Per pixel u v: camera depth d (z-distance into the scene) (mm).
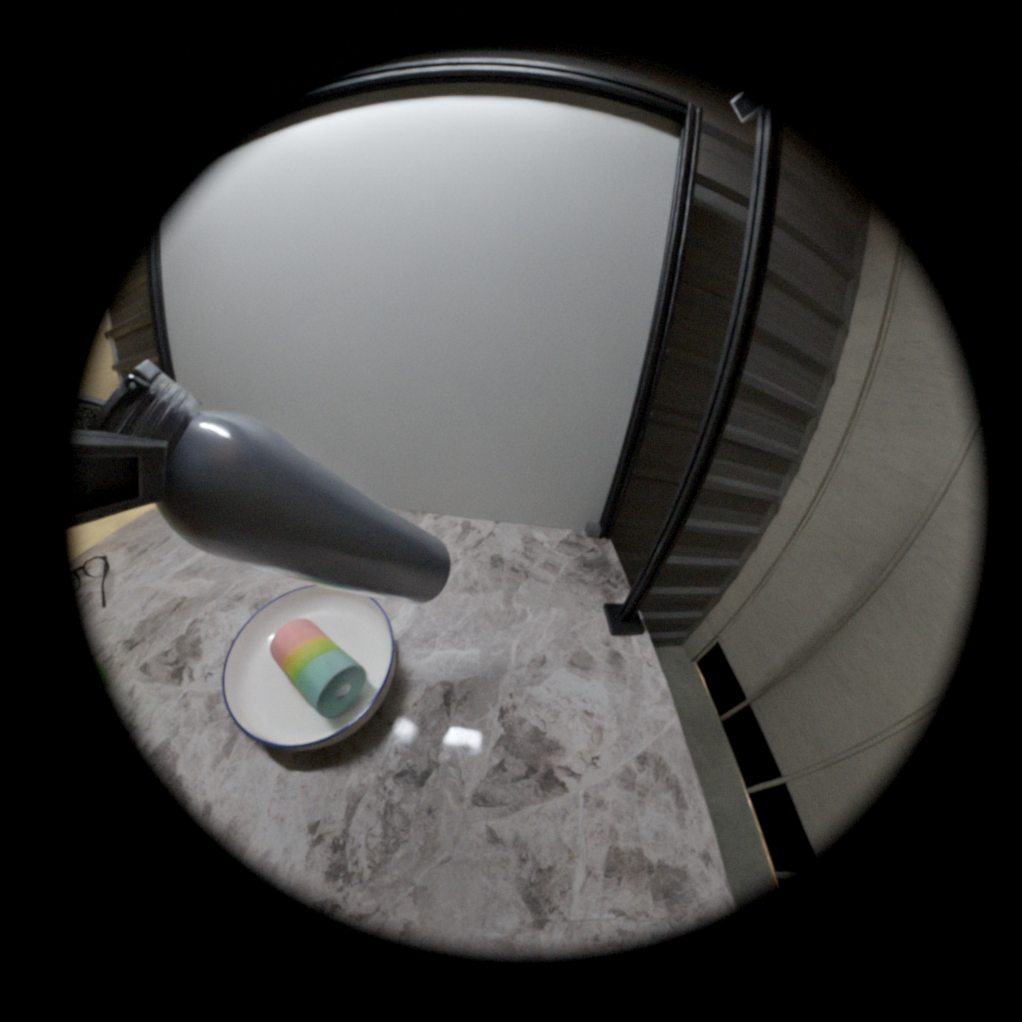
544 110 199
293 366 415
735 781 537
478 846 131
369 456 526
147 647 154
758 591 772
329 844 100
